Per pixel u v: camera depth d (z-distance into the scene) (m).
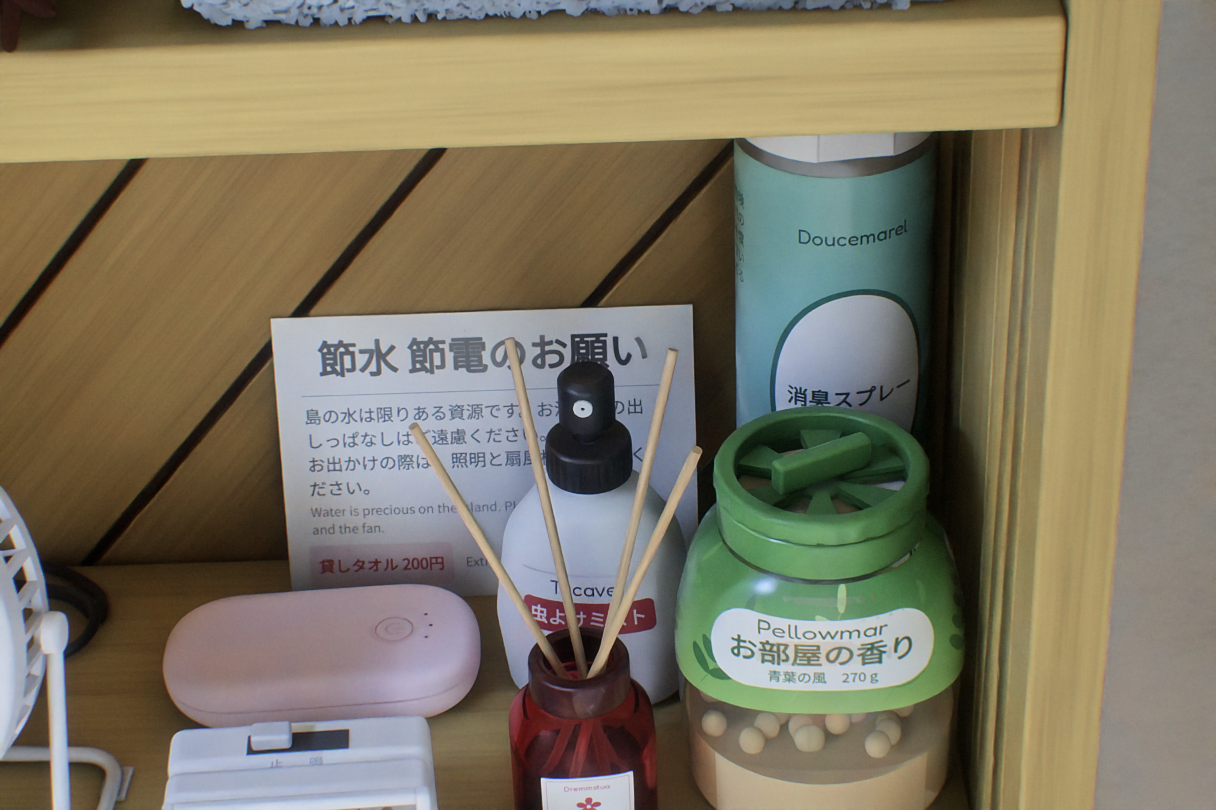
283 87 0.588
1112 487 0.647
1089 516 0.652
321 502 0.883
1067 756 0.694
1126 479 0.915
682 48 0.583
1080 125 0.594
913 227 0.777
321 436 0.876
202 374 0.876
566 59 0.585
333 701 0.829
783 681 0.756
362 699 0.829
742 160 0.776
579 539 0.804
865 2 0.588
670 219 0.850
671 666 0.833
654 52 0.584
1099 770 0.986
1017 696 0.699
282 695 0.827
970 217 0.763
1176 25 0.822
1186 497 0.919
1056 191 0.606
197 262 0.853
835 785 0.768
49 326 0.866
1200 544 0.930
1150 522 0.925
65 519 0.908
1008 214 0.685
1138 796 0.994
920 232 0.781
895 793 0.776
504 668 0.862
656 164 0.836
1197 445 0.908
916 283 0.789
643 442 0.877
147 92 0.588
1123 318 0.621
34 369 0.875
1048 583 0.663
